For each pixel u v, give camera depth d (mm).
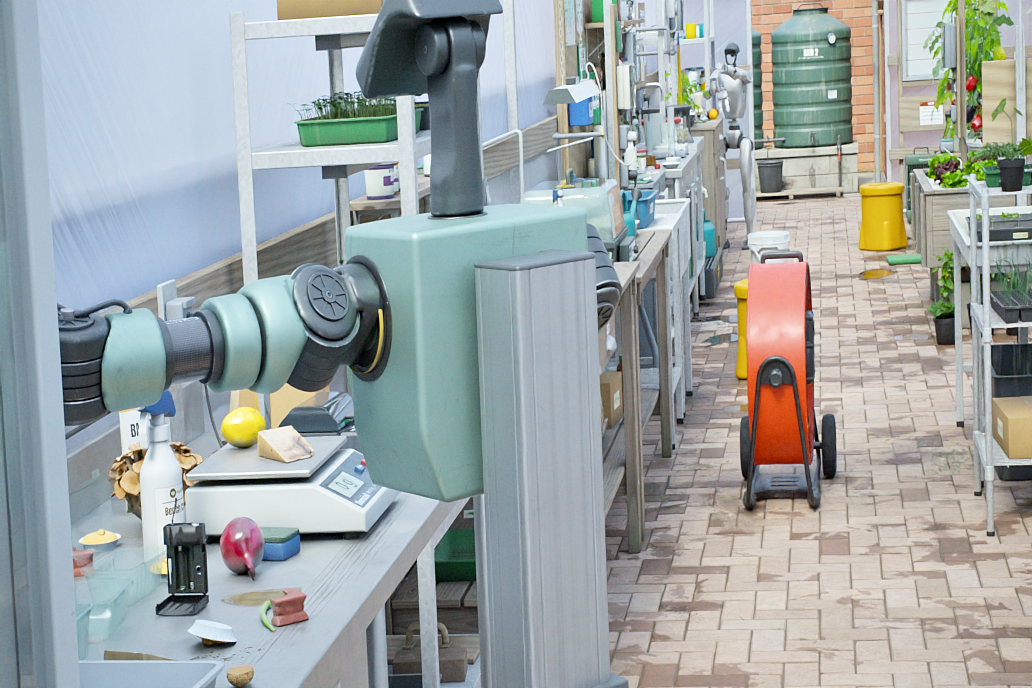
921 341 11757
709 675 6151
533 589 2479
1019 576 6978
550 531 2492
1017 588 6845
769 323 7970
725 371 11225
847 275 14734
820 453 8594
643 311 10560
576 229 2631
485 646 4386
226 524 3473
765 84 23156
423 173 7012
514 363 2459
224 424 3639
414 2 2547
